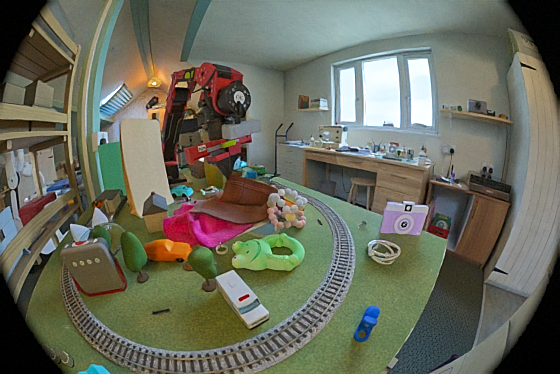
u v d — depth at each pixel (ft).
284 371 0.310
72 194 1.286
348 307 0.550
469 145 3.224
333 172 8.447
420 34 3.424
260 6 3.663
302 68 8.867
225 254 0.909
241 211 1.356
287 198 1.769
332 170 8.483
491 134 2.431
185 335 0.400
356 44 5.710
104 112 8.737
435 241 0.854
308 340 0.421
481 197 2.319
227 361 0.326
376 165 4.647
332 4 3.344
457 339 0.916
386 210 1.027
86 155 1.553
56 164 6.277
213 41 5.696
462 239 2.753
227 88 0.932
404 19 3.029
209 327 0.459
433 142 4.347
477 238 2.343
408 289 0.562
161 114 13.316
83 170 1.581
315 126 8.956
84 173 1.599
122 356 0.196
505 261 1.201
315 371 0.301
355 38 5.219
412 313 0.431
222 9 3.607
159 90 13.781
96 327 0.240
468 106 2.536
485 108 2.063
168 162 2.117
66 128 1.132
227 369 0.293
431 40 3.189
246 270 0.795
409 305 0.475
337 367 0.303
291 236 1.106
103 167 1.544
